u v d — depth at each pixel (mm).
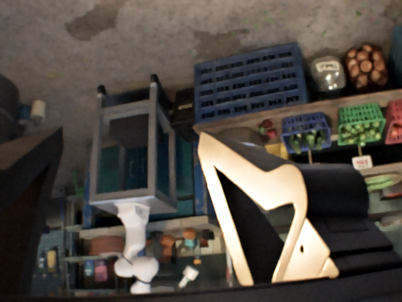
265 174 94
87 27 1459
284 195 86
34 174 94
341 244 72
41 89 1895
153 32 1565
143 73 1893
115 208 1891
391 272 69
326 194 79
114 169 2605
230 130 1777
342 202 81
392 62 1772
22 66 1647
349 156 3299
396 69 1744
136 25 1500
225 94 1760
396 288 64
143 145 2119
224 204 122
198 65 1846
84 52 1635
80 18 1392
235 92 1746
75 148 2811
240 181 109
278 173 88
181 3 1396
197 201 2331
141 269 1767
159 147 2532
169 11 1437
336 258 69
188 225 2289
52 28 1418
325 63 1818
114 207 1867
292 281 66
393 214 2104
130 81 1956
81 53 1639
